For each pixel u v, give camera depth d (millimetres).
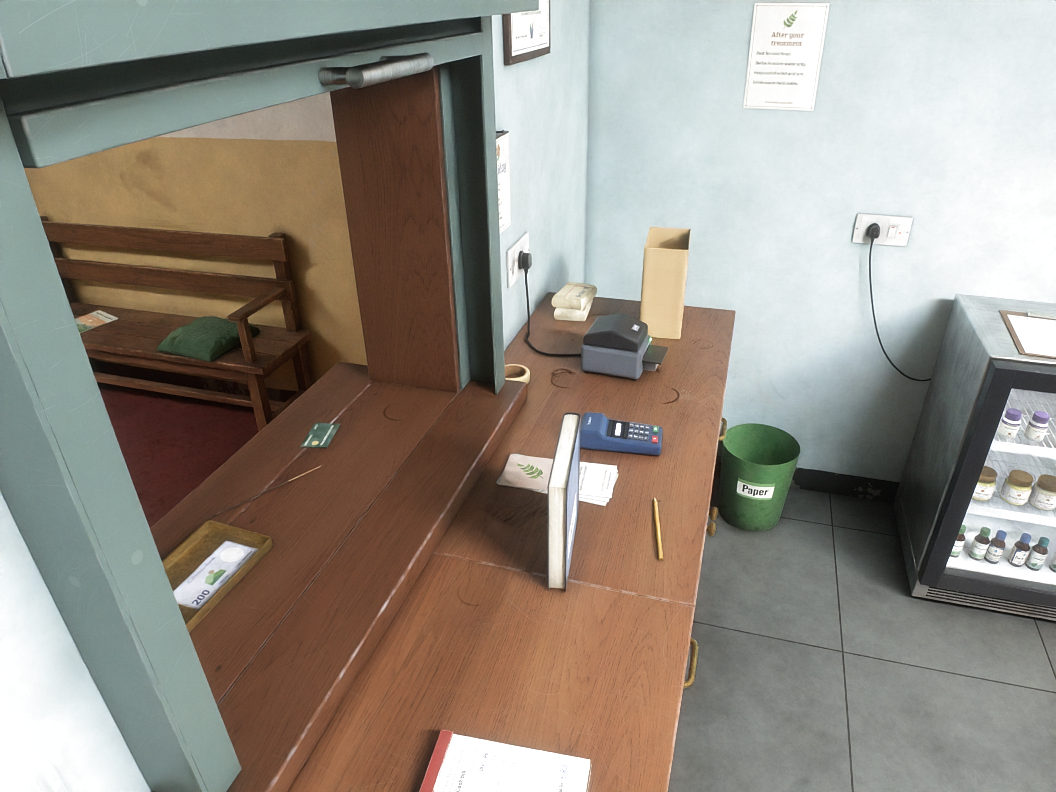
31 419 503
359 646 951
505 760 835
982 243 2172
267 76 675
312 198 2822
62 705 649
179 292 3278
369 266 1451
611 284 2617
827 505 2696
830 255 2332
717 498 2750
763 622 2209
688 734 1881
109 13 414
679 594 1079
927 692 1965
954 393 2100
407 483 1263
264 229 2964
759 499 2492
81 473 541
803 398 2604
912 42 1978
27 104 469
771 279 2430
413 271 1426
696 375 1678
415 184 1333
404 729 889
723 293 2506
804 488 2783
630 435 1404
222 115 625
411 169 1321
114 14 417
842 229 2282
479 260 1441
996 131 2018
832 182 2223
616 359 1644
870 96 2076
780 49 2086
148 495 2837
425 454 1340
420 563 1119
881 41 2000
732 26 2099
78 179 3138
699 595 2316
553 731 883
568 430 1121
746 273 2447
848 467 2682
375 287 1471
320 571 1079
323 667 920
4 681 588
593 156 2412
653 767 838
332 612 1003
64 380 516
